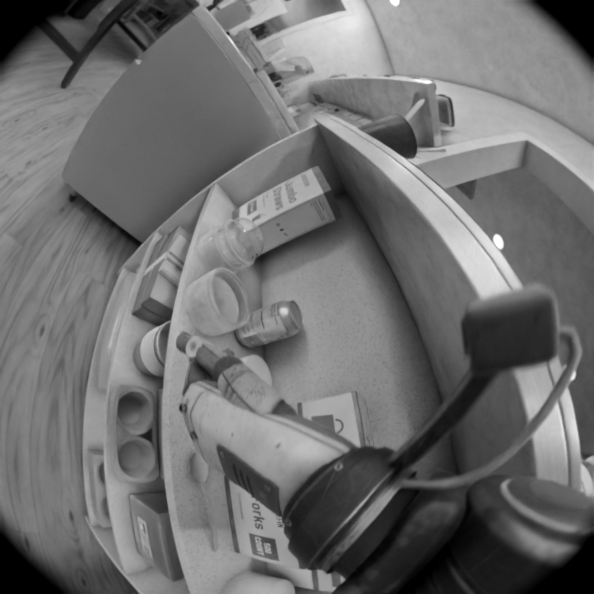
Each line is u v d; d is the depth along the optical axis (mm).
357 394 241
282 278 527
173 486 141
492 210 1292
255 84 363
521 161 409
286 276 524
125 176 482
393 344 335
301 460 64
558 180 273
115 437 233
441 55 641
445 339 192
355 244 472
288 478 60
